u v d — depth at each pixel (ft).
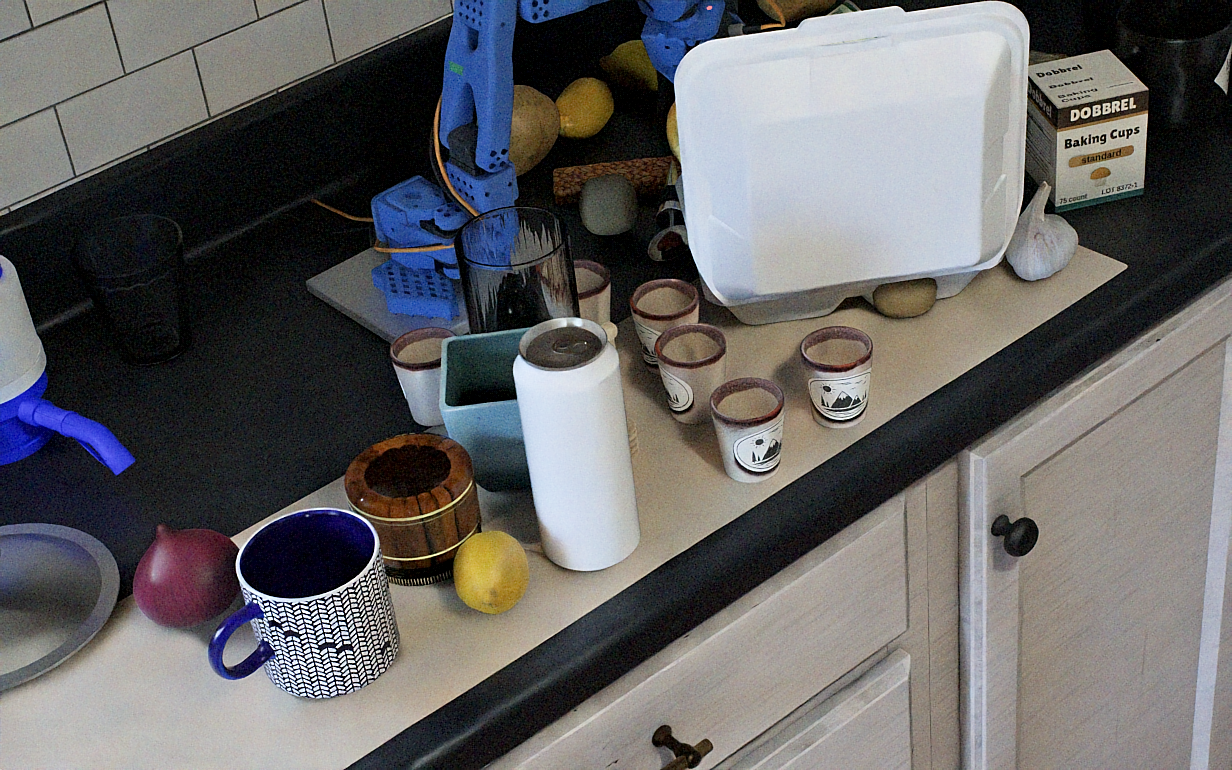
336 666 4.170
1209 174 5.496
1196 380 5.550
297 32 5.713
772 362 5.006
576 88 5.930
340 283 5.442
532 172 5.882
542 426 4.221
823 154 4.618
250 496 4.806
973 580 5.207
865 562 4.827
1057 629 5.614
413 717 4.159
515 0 4.950
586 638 4.292
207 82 5.592
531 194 5.783
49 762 4.163
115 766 4.135
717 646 4.584
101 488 4.892
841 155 4.625
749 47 4.550
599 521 4.355
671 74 5.541
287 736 4.154
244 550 4.207
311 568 4.362
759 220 4.714
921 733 5.444
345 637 4.139
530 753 4.323
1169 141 5.653
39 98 5.287
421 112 6.007
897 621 5.020
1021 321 5.041
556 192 5.690
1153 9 5.759
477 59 5.007
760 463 4.605
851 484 4.623
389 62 5.861
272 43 5.675
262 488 4.826
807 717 5.034
